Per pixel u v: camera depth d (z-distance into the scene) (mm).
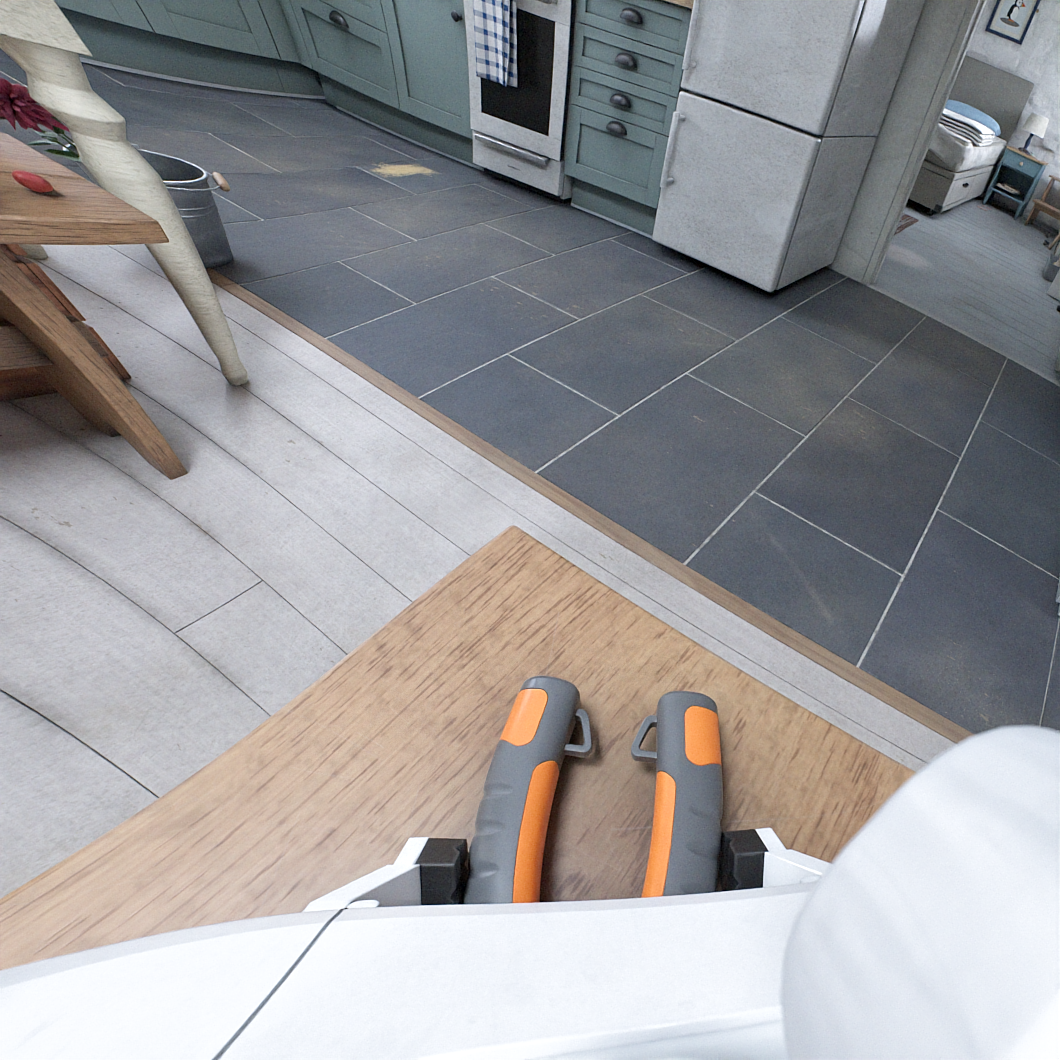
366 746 161
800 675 1116
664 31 1766
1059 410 2303
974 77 4838
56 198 748
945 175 3801
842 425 1736
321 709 163
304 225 1730
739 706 211
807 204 1988
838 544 1388
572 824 166
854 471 1599
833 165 1986
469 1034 71
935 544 1491
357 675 174
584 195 2337
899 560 1412
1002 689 1231
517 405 1401
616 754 185
